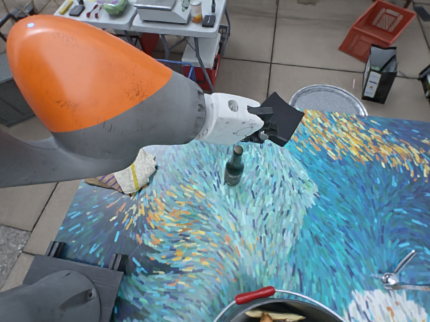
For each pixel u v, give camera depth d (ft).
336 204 2.154
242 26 8.084
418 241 1.972
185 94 0.808
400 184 2.213
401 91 6.386
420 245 1.957
